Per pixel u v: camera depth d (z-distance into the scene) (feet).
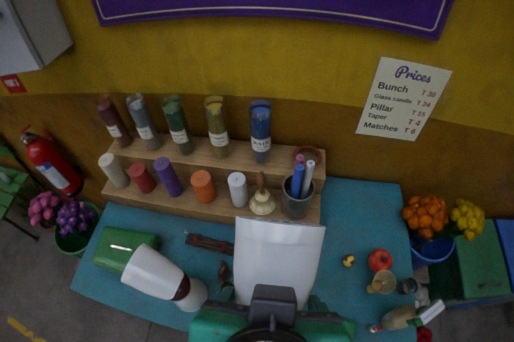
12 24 1.288
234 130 2.626
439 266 3.087
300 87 2.070
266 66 1.963
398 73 1.763
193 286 1.929
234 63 1.986
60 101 2.659
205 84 2.203
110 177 2.454
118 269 2.074
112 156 2.381
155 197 2.558
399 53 1.636
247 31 1.743
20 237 4.933
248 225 0.830
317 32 1.658
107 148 3.327
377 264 2.057
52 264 4.571
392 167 2.655
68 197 3.839
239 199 2.342
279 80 2.051
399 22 1.410
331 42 1.698
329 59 1.812
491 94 1.648
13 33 1.354
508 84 1.518
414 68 1.692
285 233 0.790
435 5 1.244
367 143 2.441
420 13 1.318
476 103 1.764
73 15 1.716
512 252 2.540
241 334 0.430
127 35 1.868
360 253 2.337
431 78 1.716
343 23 1.521
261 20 1.657
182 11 1.616
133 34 1.857
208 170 2.538
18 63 1.605
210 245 2.351
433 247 2.937
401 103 1.976
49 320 3.752
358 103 2.083
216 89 2.231
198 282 2.066
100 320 3.914
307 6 1.473
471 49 1.427
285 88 2.106
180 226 2.588
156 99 2.434
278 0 1.474
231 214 2.423
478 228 2.111
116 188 2.636
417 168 2.589
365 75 1.854
